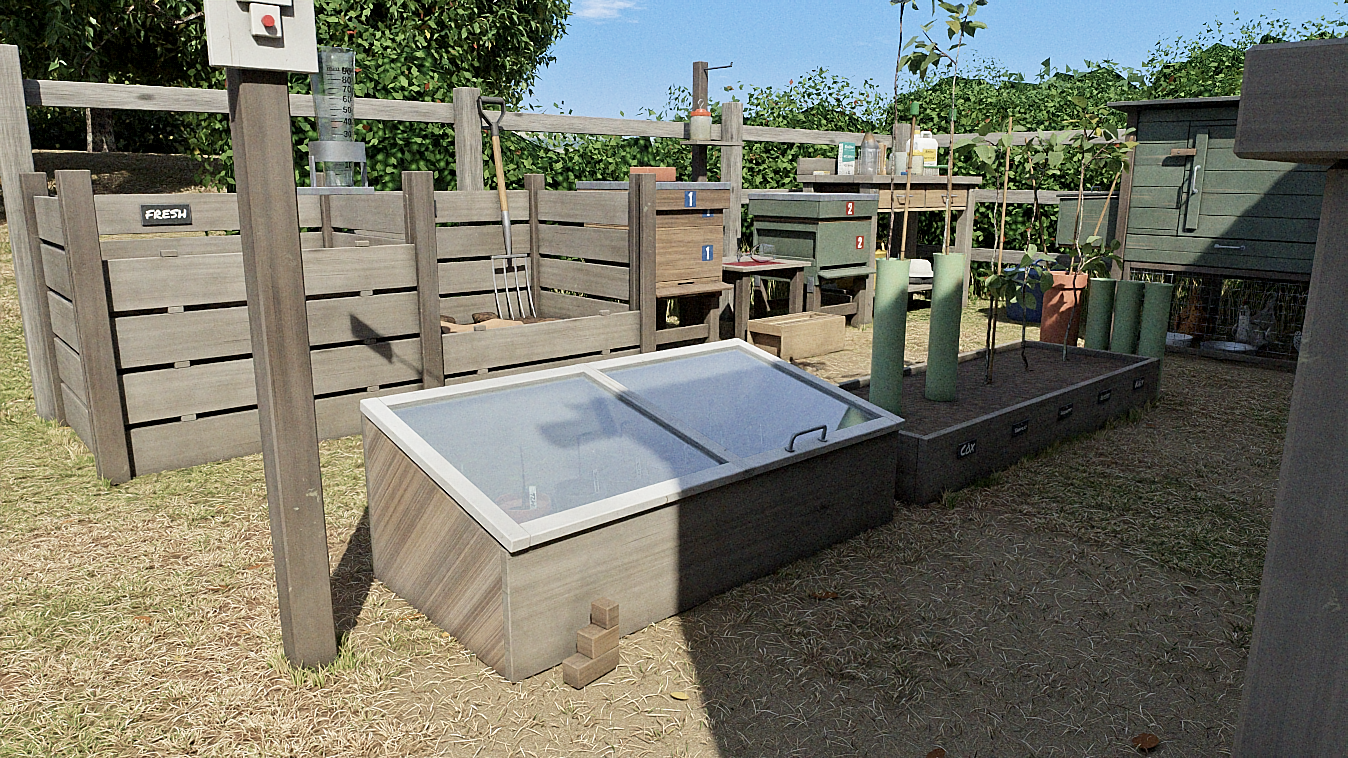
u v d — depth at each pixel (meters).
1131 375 3.119
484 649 1.530
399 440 1.665
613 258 3.732
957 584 1.848
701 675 1.515
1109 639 1.634
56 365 2.925
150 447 2.479
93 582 1.807
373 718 1.365
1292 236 3.857
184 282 2.469
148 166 10.389
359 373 2.862
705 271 4.061
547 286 4.128
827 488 1.983
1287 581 0.385
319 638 1.486
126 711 1.373
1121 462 2.675
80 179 2.237
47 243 2.852
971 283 6.500
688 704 1.430
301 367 1.391
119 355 2.389
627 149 5.549
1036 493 2.380
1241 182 3.974
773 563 1.896
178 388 2.503
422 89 4.474
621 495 1.588
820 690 1.471
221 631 1.620
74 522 2.143
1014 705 1.413
